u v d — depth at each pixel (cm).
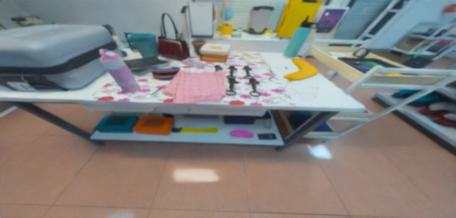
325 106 54.2
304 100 57.0
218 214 79.3
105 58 44.8
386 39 322.3
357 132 130.9
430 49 339.6
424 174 100.4
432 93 136.3
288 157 108.7
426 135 128.5
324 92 62.3
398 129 135.2
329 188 91.5
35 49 44.0
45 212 78.3
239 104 53.8
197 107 62.2
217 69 74.1
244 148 114.3
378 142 122.2
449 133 117.2
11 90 58.1
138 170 98.1
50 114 75.7
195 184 91.7
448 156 112.6
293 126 113.8
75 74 55.6
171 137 102.2
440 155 113.2
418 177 98.6
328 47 93.2
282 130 130.9
